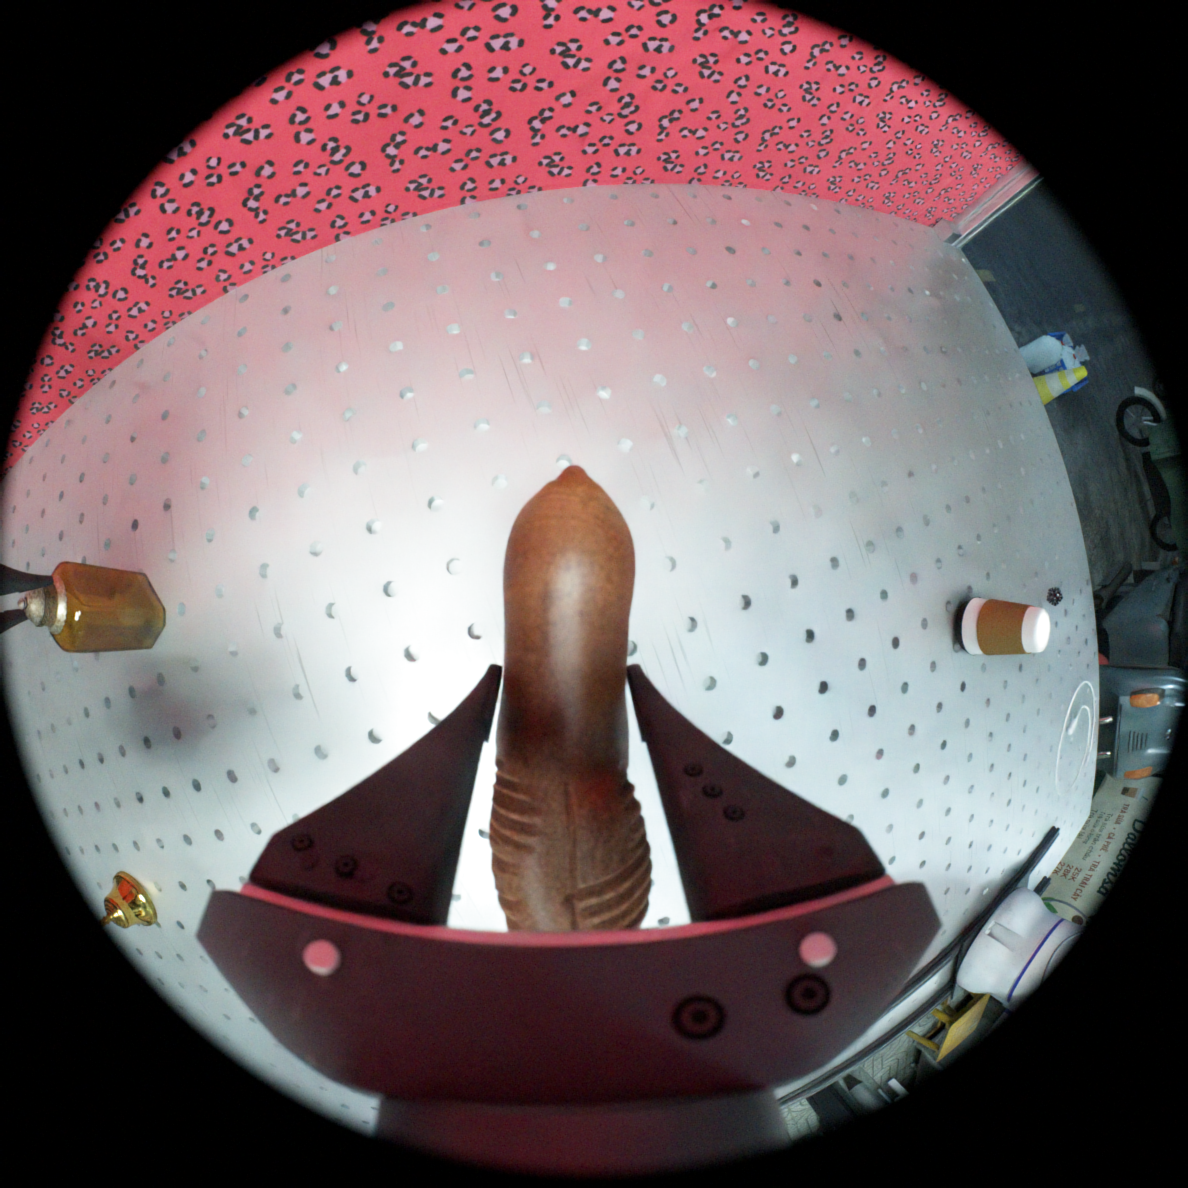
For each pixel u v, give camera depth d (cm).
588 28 15.9
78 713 23.0
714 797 8.6
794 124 28.6
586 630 12.8
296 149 18.7
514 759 13.0
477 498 31.9
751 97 24.9
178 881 23.6
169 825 24.4
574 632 12.7
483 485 32.1
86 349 20.7
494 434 32.5
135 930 20.5
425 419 31.7
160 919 22.0
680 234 37.3
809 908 5.9
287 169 20.2
